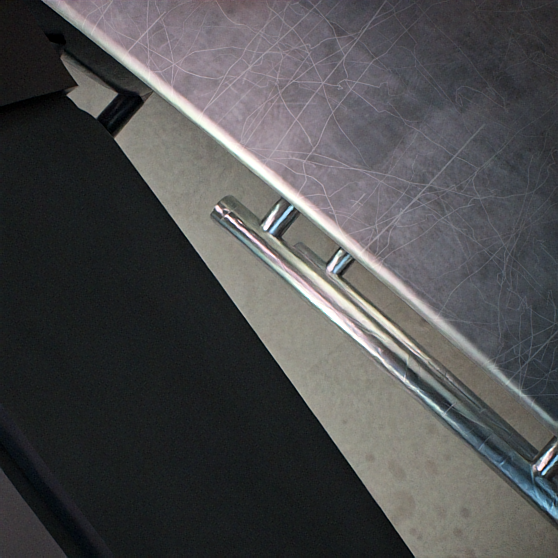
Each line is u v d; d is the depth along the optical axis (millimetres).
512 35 328
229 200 472
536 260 325
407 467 1222
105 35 366
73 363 70
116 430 69
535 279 325
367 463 1235
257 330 1275
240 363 91
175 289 89
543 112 325
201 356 86
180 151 1308
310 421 96
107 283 80
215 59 355
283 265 463
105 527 63
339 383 1247
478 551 1197
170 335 83
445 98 334
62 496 62
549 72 325
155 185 1316
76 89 1348
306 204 346
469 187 331
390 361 450
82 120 93
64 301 73
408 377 447
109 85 872
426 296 334
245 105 352
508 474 435
